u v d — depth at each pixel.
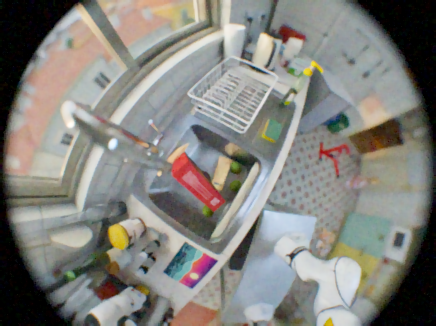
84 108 0.082
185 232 0.359
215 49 0.396
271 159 0.400
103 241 0.337
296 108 0.444
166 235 0.349
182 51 0.296
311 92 0.765
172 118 0.428
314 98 0.740
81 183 0.216
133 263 0.328
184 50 0.298
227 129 0.424
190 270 0.334
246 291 0.396
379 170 0.835
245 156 0.457
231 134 0.420
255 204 0.377
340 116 1.057
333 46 0.468
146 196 0.377
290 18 0.347
